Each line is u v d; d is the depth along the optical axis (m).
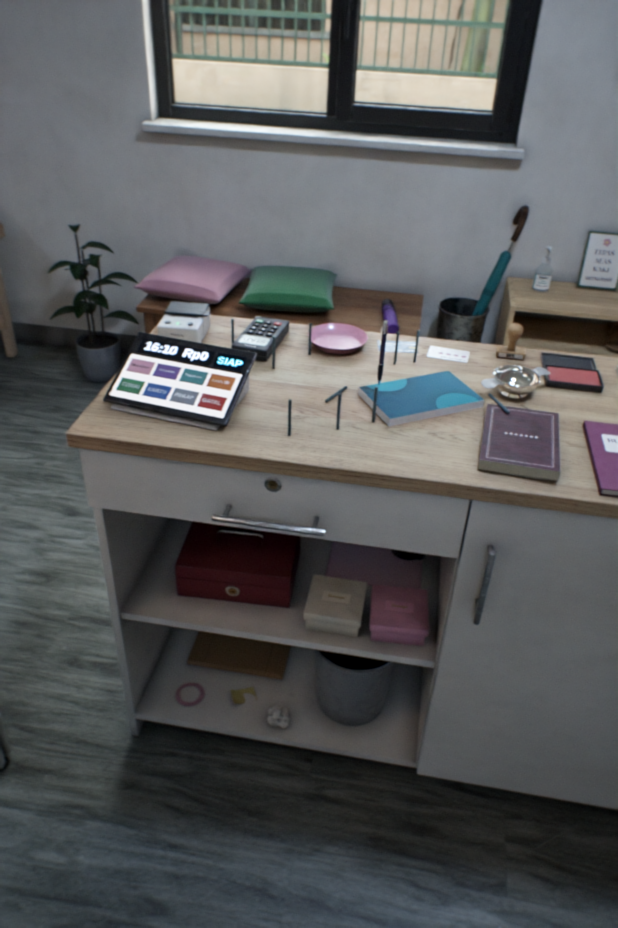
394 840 1.629
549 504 1.192
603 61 2.531
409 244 2.993
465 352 1.597
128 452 1.282
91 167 3.042
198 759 1.775
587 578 1.284
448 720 1.558
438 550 1.306
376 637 1.541
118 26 2.730
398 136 2.825
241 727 1.750
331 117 2.848
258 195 2.988
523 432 1.295
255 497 1.311
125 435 1.282
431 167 2.816
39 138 3.012
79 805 1.670
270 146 2.874
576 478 1.224
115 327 3.444
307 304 2.808
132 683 1.727
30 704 1.885
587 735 1.509
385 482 1.223
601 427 1.334
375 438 1.303
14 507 2.535
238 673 1.880
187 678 1.861
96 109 2.910
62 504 2.557
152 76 2.844
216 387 1.332
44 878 1.537
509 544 1.272
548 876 1.577
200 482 1.313
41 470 2.717
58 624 2.109
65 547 2.376
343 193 2.926
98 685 1.941
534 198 2.814
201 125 2.864
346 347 1.589
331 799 1.703
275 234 3.066
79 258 3.010
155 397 1.334
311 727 1.757
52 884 1.528
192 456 1.262
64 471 2.717
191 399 1.323
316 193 2.944
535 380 1.453
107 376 3.258
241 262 3.160
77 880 1.536
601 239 2.817
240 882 1.545
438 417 1.370
